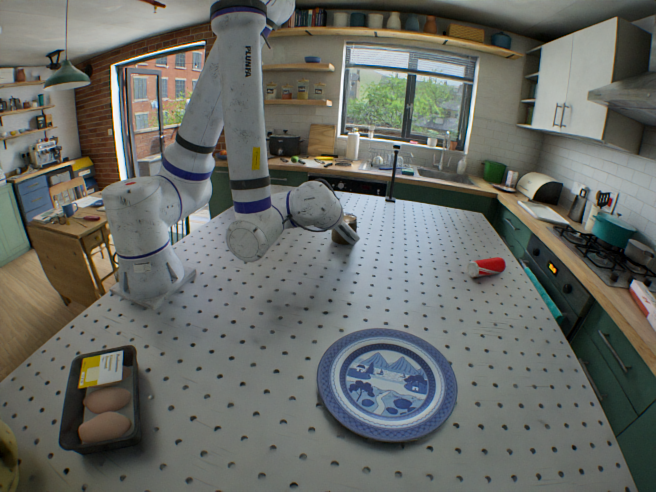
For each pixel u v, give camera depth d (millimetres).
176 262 712
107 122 2826
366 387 481
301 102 2191
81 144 3056
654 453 339
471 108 2200
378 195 2057
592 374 704
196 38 2237
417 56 2077
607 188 1256
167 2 1490
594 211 1244
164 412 387
